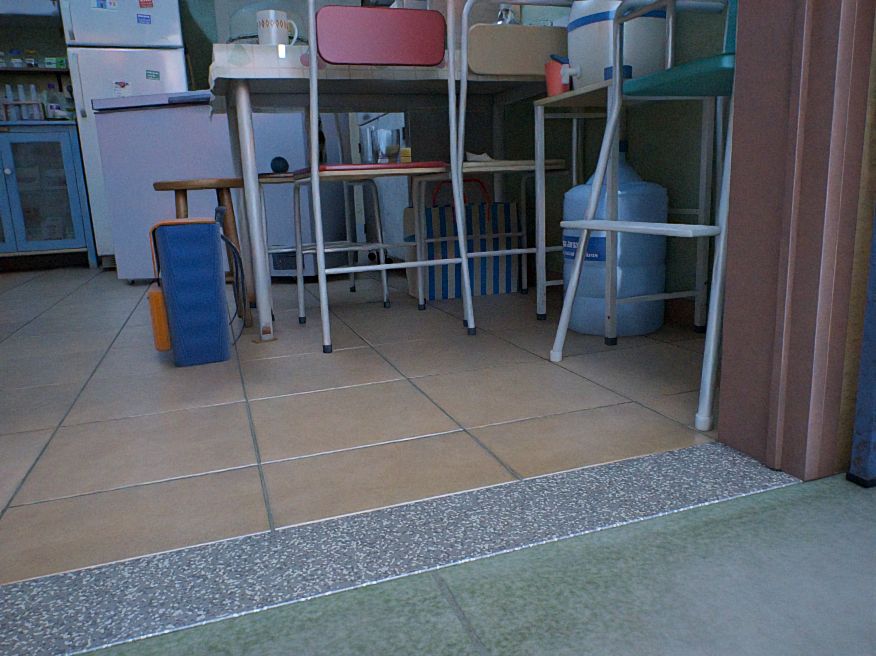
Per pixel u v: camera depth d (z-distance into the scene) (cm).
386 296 221.5
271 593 65.4
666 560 68.3
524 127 249.6
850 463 86.8
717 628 57.6
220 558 72.2
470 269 234.8
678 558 68.6
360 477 91.2
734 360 93.1
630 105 187.3
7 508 87.0
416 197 205.0
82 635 60.3
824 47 74.7
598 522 76.2
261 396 130.3
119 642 59.2
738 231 89.8
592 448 97.6
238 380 142.2
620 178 164.2
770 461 87.4
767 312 86.6
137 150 295.4
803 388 82.5
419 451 99.4
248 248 230.0
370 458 97.6
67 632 60.8
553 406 116.6
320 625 60.4
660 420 107.6
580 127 198.7
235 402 127.4
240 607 63.4
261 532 77.6
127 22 359.1
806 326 81.1
